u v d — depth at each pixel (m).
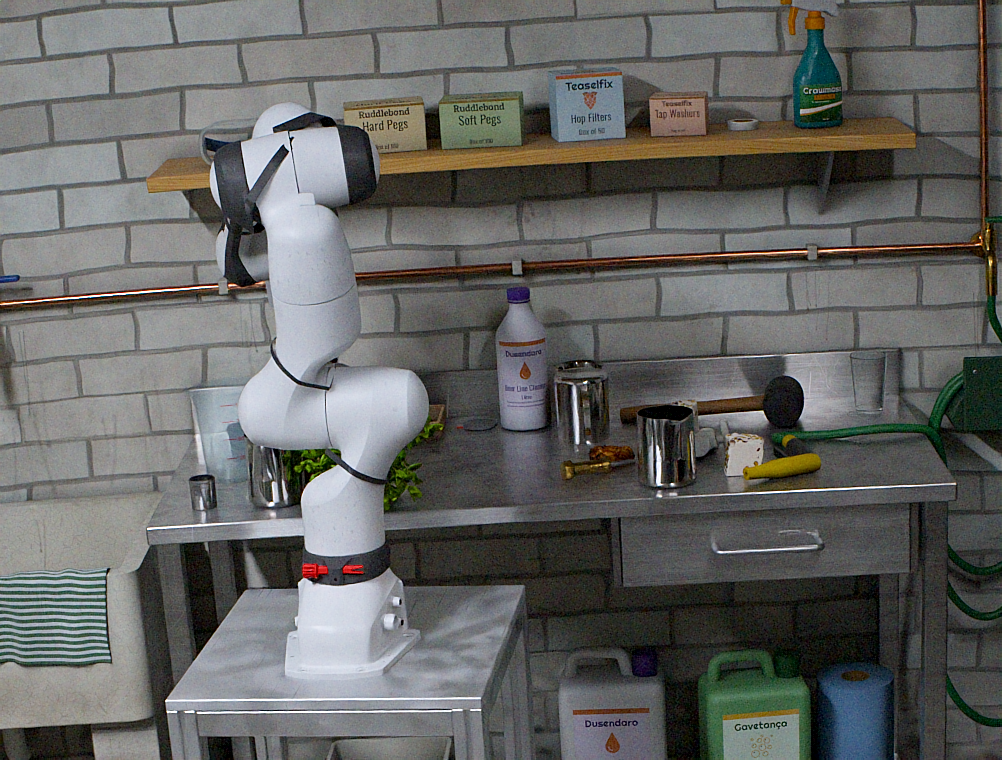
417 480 3.377
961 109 3.633
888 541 3.382
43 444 3.891
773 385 3.664
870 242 3.729
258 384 2.944
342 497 2.977
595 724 3.806
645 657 3.794
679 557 3.398
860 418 3.684
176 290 3.748
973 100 3.627
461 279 3.767
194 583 3.991
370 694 2.919
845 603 3.990
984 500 3.908
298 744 4.114
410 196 3.710
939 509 3.347
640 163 3.682
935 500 3.329
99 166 3.693
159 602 3.679
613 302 3.779
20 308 3.793
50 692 3.570
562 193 3.705
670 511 3.343
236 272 3.189
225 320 3.799
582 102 3.504
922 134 3.652
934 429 3.772
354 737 4.107
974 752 4.102
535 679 4.056
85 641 3.526
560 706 3.809
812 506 3.337
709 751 3.772
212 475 3.434
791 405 3.626
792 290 3.765
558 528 3.942
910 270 3.746
